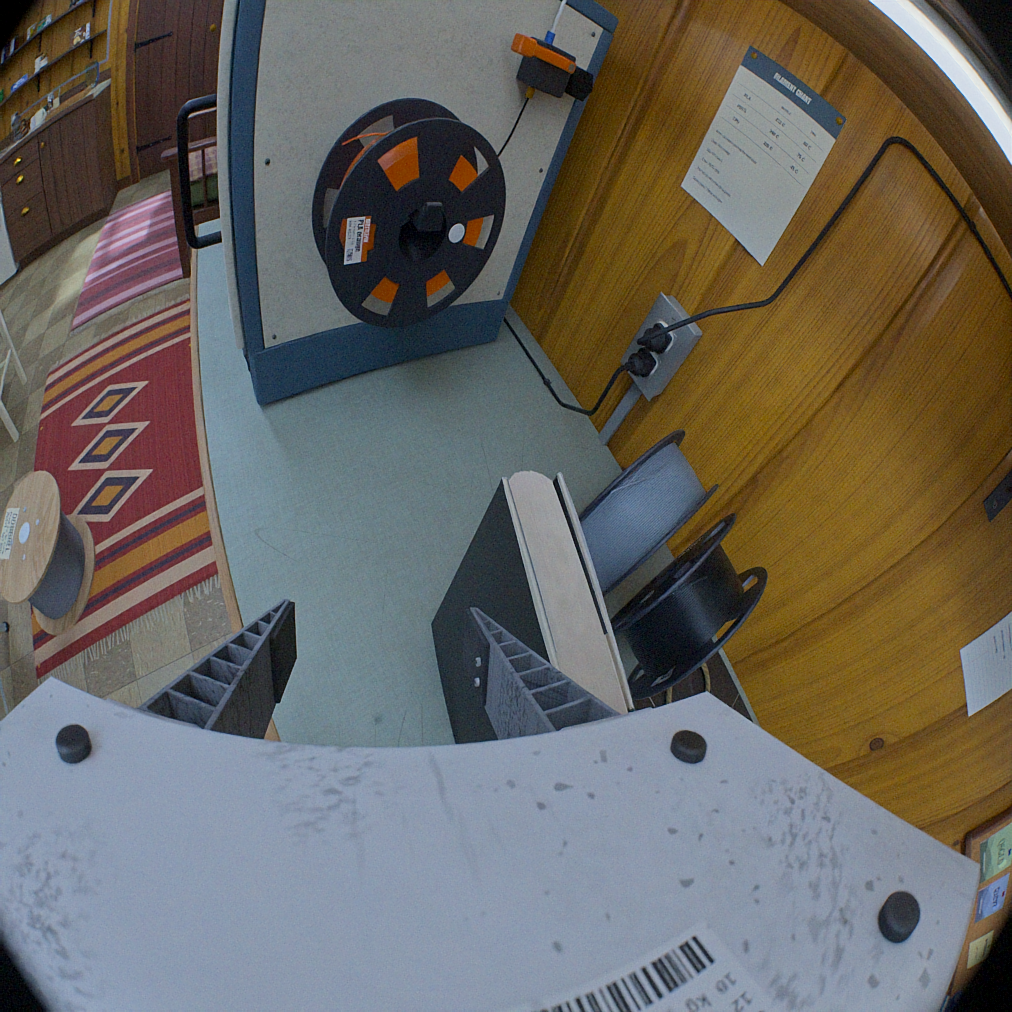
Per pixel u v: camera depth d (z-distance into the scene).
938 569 0.231
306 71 0.202
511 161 0.397
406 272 0.354
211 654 0.082
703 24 0.270
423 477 0.492
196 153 1.241
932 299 0.185
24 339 0.811
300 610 0.364
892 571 0.292
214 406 0.421
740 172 0.332
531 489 0.231
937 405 0.209
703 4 0.253
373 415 0.508
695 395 0.492
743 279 0.384
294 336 0.404
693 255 0.429
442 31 0.234
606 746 0.051
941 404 0.204
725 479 0.485
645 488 0.339
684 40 0.302
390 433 0.504
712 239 0.399
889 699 0.298
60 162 0.745
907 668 0.273
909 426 0.248
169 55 1.117
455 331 0.577
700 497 0.347
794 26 0.180
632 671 0.439
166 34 0.962
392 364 0.562
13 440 0.668
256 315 0.346
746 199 0.341
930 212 0.149
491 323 0.614
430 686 0.379
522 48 0.246
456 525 0.478
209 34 1.239
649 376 0.507
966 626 0.189
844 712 0.365
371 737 0.335
